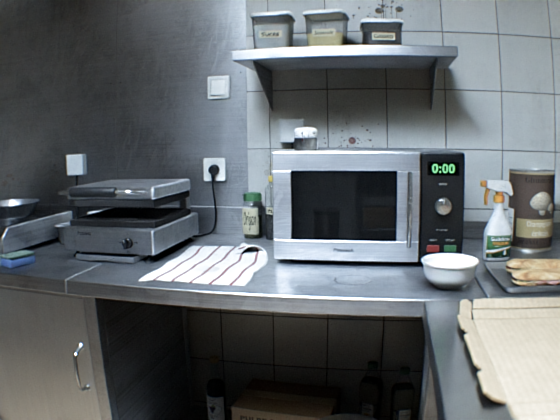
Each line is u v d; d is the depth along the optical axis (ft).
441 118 5.358
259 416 5.223
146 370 5.044
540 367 2.160
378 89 5.465
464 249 4.894
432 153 4.099
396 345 5.805
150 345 5.162
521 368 2.181
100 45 6.098
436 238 4.183
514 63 5.082
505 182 4.275
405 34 5.312
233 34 5.720
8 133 6.588
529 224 4.619
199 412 6.151
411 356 5.783
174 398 5.734
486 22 5.086
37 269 4.322
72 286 3.997
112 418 4.284
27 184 6.614
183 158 6.052
